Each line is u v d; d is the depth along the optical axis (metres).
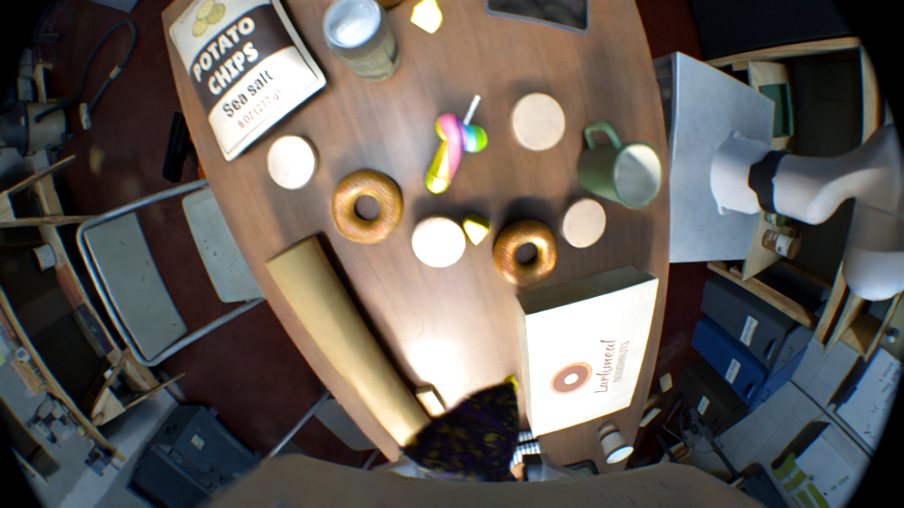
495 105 0.324
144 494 0.887
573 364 0.414
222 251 0.691
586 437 0.634
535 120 0.312
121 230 0.430
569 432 0.613
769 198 0.271
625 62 0.294
